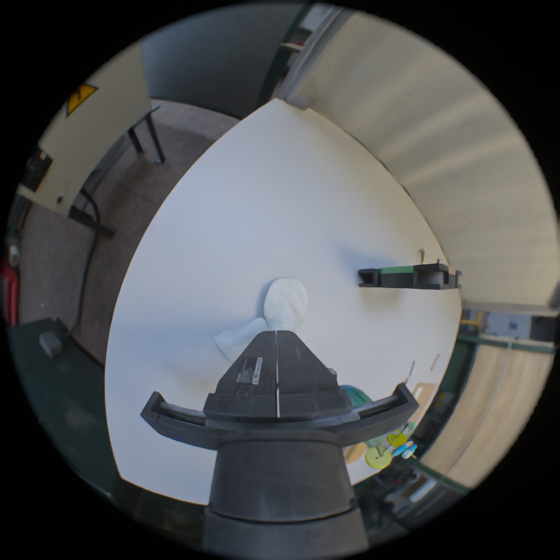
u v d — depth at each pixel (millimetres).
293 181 188
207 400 63
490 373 384
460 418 415
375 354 238
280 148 182
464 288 422
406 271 147
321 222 200
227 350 151
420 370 318
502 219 120
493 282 260
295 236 188
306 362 101
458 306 453
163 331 140
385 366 251
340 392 69
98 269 592
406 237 270
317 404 63
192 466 131
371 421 53
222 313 162
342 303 211
